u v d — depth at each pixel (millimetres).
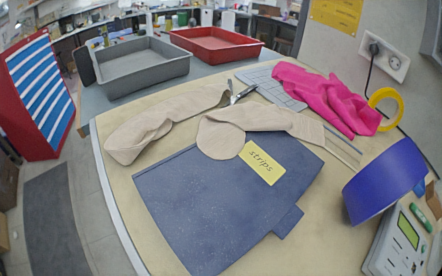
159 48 578
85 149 1166
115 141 212
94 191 916
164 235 126
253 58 589
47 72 957
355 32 300
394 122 218
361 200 103
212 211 146
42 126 895
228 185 167
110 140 216
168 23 847
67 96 1316
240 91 330
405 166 69
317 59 456
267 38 2539
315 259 112
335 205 155
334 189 172
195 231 131
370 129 252
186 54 447
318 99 282
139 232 138
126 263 622
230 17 729
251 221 138
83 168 1033
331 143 232
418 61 150
